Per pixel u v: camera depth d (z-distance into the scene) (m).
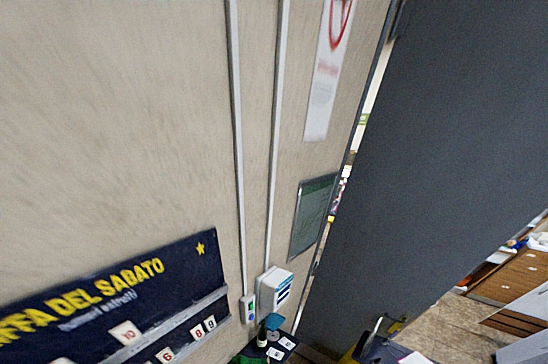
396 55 0.600
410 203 0.805
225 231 0.494
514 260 2.514
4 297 0.247
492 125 0.581
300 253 0.976
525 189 0.620
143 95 0.250
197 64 0.276
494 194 0.662
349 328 1.480
